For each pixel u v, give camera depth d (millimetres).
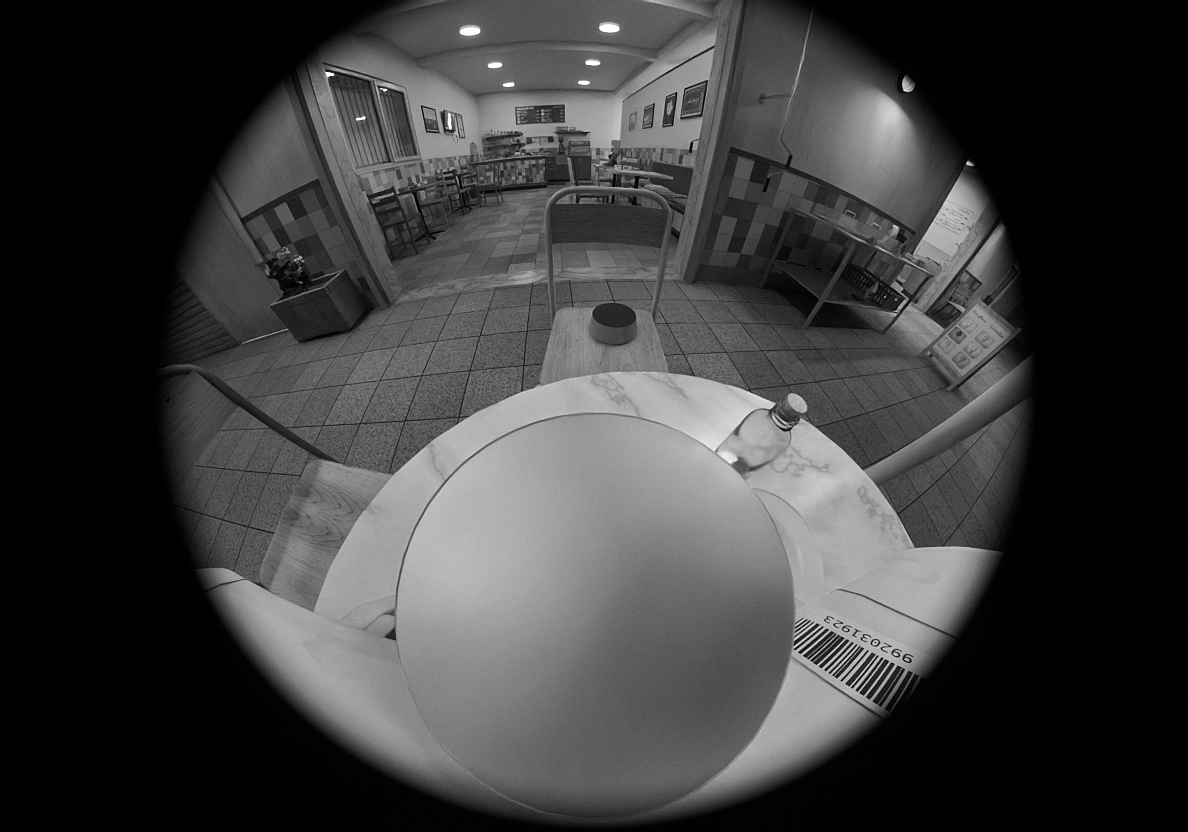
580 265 2104
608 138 6255
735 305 1789
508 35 1901
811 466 204
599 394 258
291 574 258
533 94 4902
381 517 162
